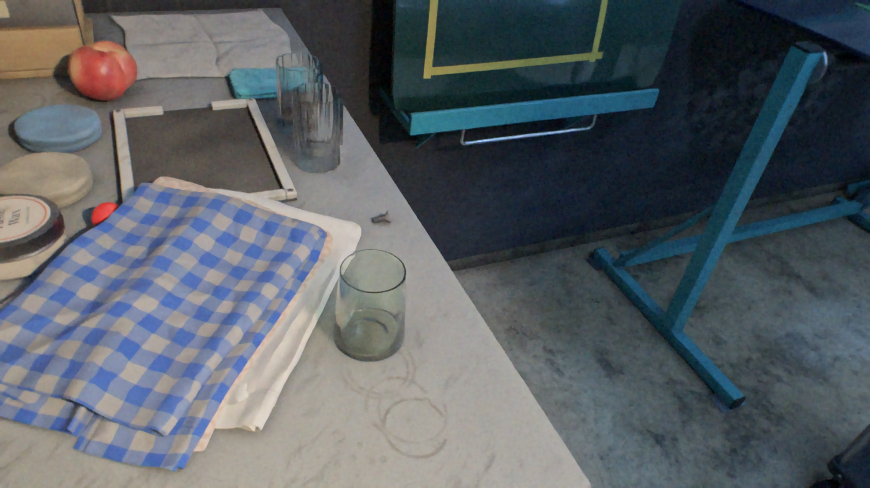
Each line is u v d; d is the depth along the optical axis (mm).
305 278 692
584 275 2198
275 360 612
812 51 1397
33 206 685
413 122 1438
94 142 872
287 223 716
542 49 1518
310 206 820
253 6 1345
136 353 569
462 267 2141
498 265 2187
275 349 609
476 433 580
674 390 1839
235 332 598
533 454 570
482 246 2119
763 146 1546
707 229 1752
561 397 1771
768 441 1735
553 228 2213
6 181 749
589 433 1688
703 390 1851
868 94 2496
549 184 2065
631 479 1594
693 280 1834
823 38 1483
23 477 500
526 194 2050
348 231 764
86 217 752
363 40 1493
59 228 679
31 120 857
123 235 689
